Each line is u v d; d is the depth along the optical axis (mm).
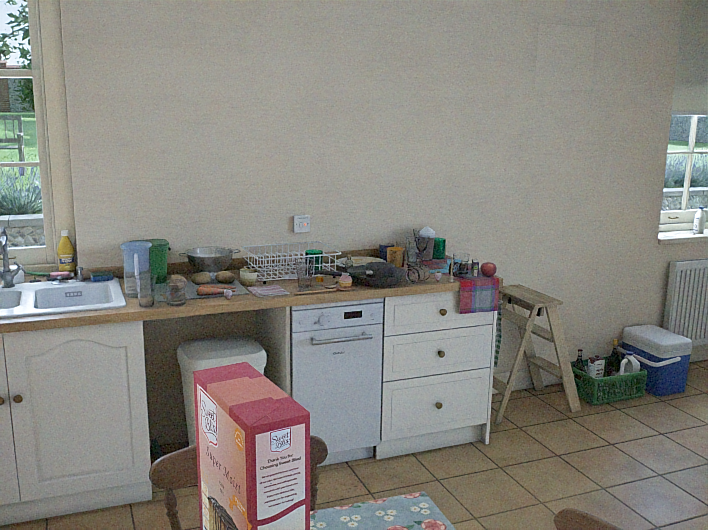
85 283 3319
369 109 3762
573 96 4208
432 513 1790
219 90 3461
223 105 3483
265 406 1408
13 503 2995
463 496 3289
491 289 3549
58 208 3448
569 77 4170
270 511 1386
